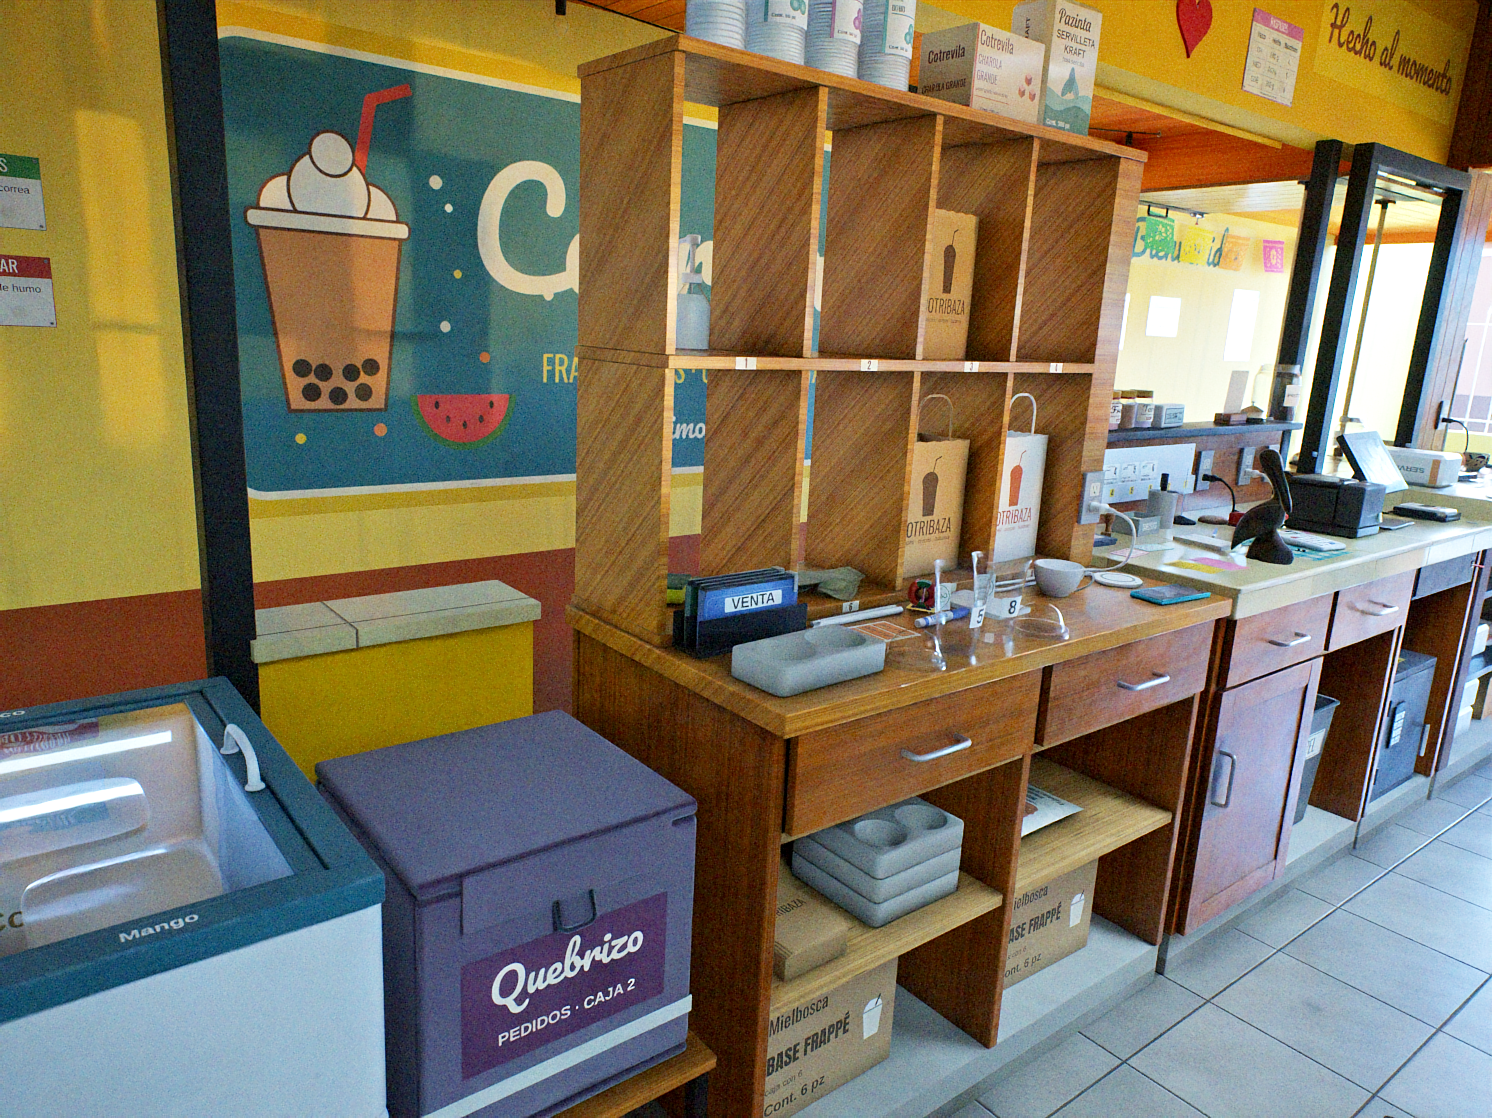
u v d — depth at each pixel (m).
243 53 2.584
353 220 2.823
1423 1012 2.256
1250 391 6.182
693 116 3.416
